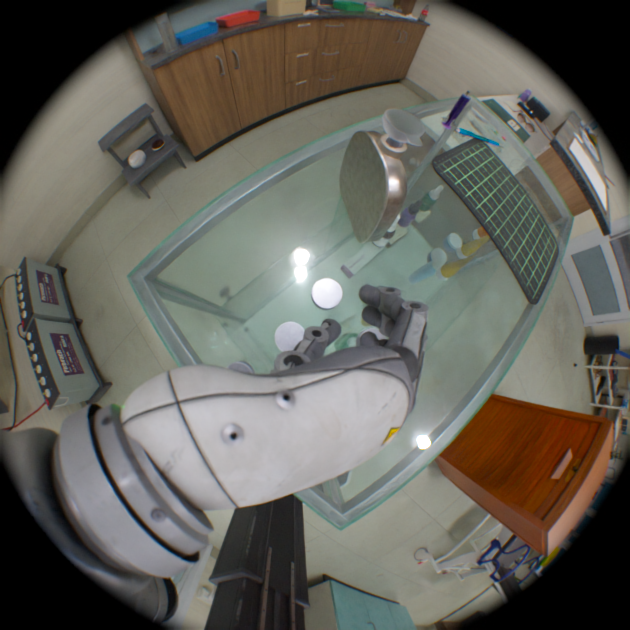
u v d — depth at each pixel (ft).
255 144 4.372
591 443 1.118
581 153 0.870
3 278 1.963
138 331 3.822
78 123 1.784
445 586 3.506
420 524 3.797
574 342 4.632
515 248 0.927
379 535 3.720
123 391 3.670
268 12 1.650
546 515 0.989
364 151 0.559
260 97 3.471
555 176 1.051
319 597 2.735
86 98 1.478
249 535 1.308
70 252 3.802
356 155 0.616
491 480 2.109
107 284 3.841
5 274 2.045
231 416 0.179
